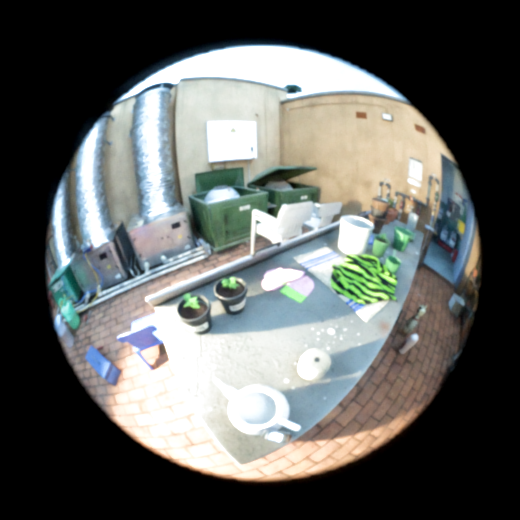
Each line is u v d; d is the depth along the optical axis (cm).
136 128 141.6
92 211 148.6
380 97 115.7
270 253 79.5
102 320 128.1
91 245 143.4
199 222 273.4
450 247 237.4
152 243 203.5
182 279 195.9
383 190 223.2
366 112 164.6
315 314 53.4
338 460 34.2
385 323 46.4
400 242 83.2
